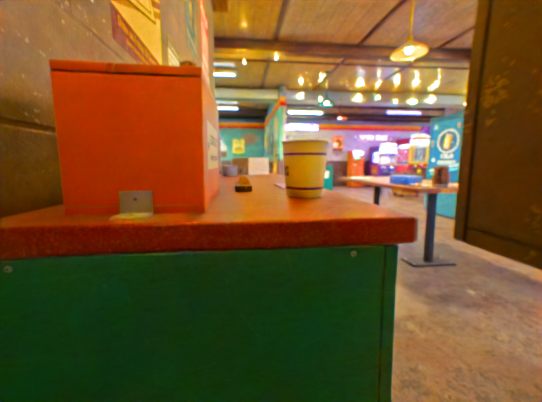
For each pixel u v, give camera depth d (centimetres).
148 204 31.0
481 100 25.7
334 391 31.3
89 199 30.4
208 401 29.7
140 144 30.3
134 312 27.5
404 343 133.1
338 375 31.2
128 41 64.3
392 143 930.0
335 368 31.0
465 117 27.4
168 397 29.1
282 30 332.2
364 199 651.6
